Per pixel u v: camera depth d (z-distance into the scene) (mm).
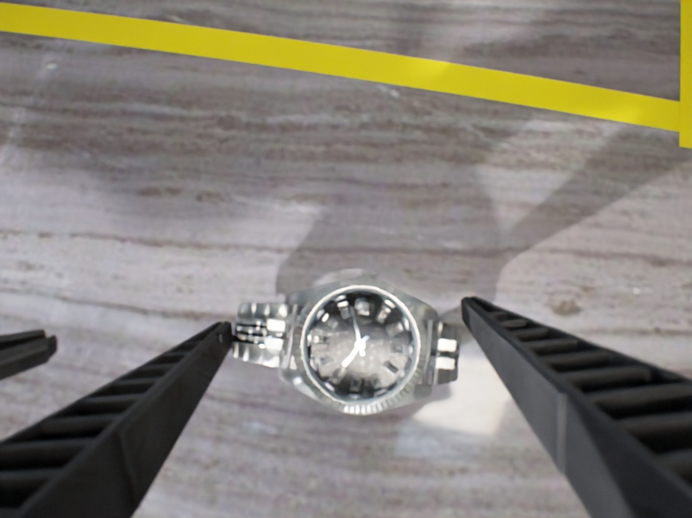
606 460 65
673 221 183
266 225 183
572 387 77
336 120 191
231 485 167
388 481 167
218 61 196
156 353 175
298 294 137
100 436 78
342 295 132
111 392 104
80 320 177
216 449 169
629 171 187
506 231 183
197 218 184
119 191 186
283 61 195
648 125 190
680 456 55
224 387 173
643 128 190
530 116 191
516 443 169
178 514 165
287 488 167
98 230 183
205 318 177
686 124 190
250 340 140
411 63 195
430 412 171
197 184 186
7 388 173
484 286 179
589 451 70
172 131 190
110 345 176
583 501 74
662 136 189
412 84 193
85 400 96
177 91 194
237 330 145
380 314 133
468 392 172
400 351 131
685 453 55
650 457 55
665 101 192
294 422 171
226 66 195
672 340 175
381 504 165
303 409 171
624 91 193
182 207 185
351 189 186
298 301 137
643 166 187
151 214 184
